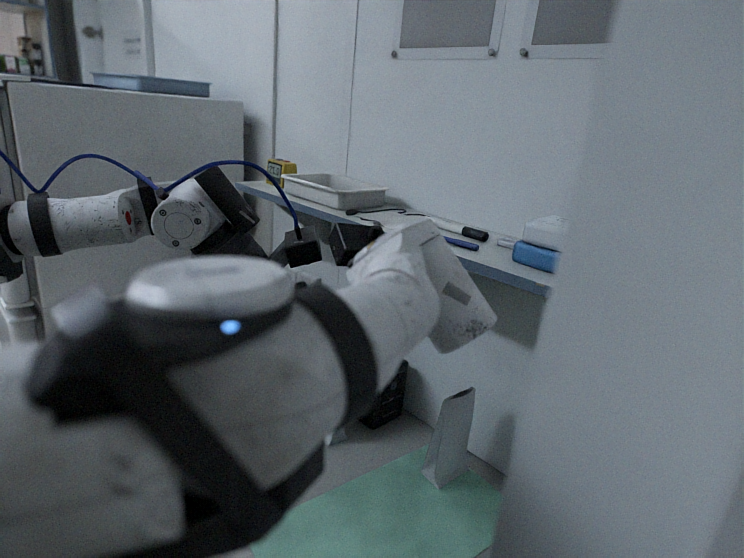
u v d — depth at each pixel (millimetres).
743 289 162
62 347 171
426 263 428
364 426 1054
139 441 170
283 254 665
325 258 1255
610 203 188
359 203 951
